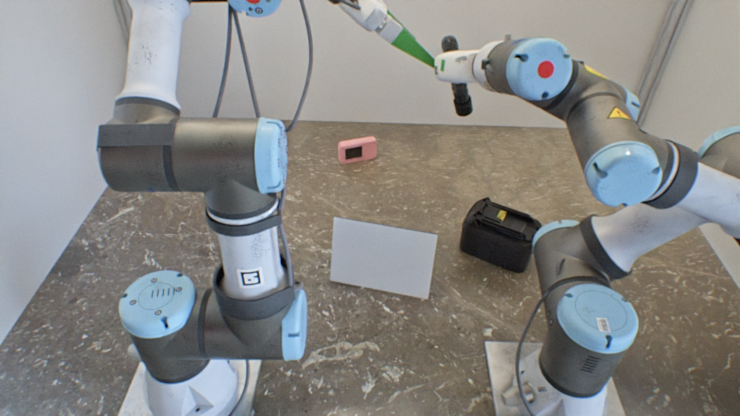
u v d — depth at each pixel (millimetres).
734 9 935
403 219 1033
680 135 1097
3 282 798
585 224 681
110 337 809
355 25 1151
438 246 976
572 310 598
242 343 600
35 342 799
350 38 1172
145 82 498
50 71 898
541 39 503
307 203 1067
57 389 739
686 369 778
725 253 943
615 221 662
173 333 594
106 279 901
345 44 1181
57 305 855
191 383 661
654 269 937
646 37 1148
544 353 660
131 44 512
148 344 595
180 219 1024
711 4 1002
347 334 820
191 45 1194
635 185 455
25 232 846
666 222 620
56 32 911
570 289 625
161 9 519
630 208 656
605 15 1118
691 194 482
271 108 1299
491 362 774
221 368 700
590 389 631
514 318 849
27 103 841
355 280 894
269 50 1196
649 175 447
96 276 906
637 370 776
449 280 911
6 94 792
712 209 491
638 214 641
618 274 662
